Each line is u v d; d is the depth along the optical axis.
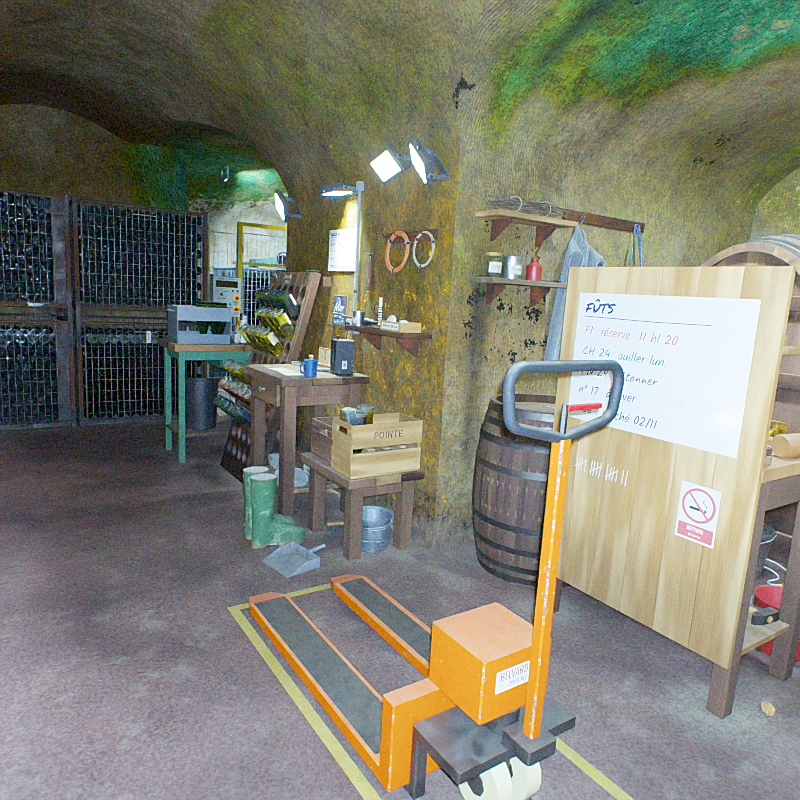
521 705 1.623
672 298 2.115
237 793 1.662
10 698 1.979
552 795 1.717
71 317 5.391
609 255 3.690
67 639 2.317
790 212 4.279
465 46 2.615
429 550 3.318
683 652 2.474
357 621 2.562
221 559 3.063
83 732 1.850
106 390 5.641
